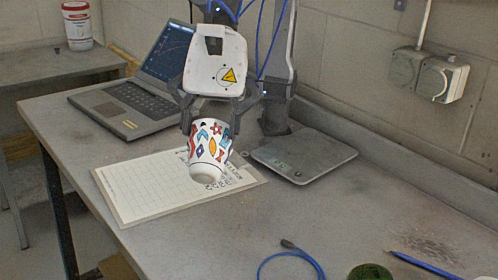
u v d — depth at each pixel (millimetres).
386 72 986
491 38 791
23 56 1964
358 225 857
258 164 1035
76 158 1029
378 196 942
